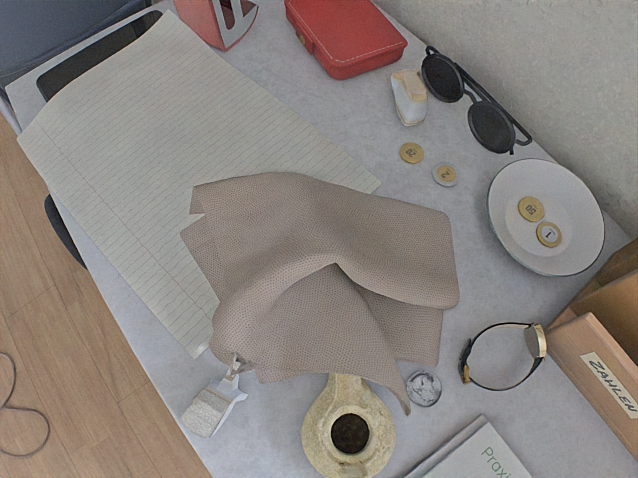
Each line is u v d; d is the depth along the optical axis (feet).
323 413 0.838
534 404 0.970
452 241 1.061
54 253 3.998
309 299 0.993
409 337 0.999
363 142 1.249
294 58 1.376
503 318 1.054
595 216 1.101
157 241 1.101
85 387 3.515
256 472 0.897
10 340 3.633
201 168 1.191
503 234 1.081
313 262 0.850
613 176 1.162
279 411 0.952
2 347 3.601
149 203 1.143
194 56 1.352
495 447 0.886
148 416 3.453
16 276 3.884
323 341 0.932
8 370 3.521
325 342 0.929
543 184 1.169
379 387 0.980
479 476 0.861
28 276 3.891
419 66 1.383
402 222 1.051
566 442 0.934
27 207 4.188
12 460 3.209
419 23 1.466
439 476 0.861
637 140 1.027
